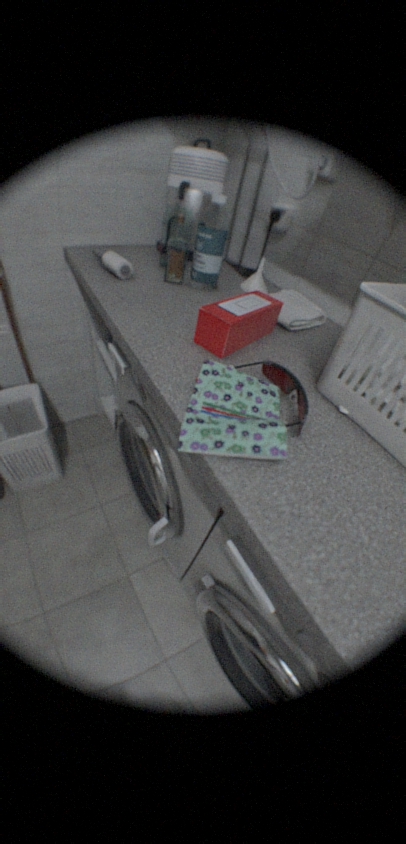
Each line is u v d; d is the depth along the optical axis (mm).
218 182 740
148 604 936
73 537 1059
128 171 803
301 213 732
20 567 936
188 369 475
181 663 815
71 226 847
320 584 255
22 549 984
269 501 316
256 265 952
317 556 276
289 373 429
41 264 884
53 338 1106
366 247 613
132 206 897
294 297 728
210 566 604
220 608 501
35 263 870
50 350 1136
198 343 537
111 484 1256
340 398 454
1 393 1060
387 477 371
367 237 601
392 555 286
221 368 447
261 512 304
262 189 815
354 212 603
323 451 387
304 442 394
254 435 355
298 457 371
